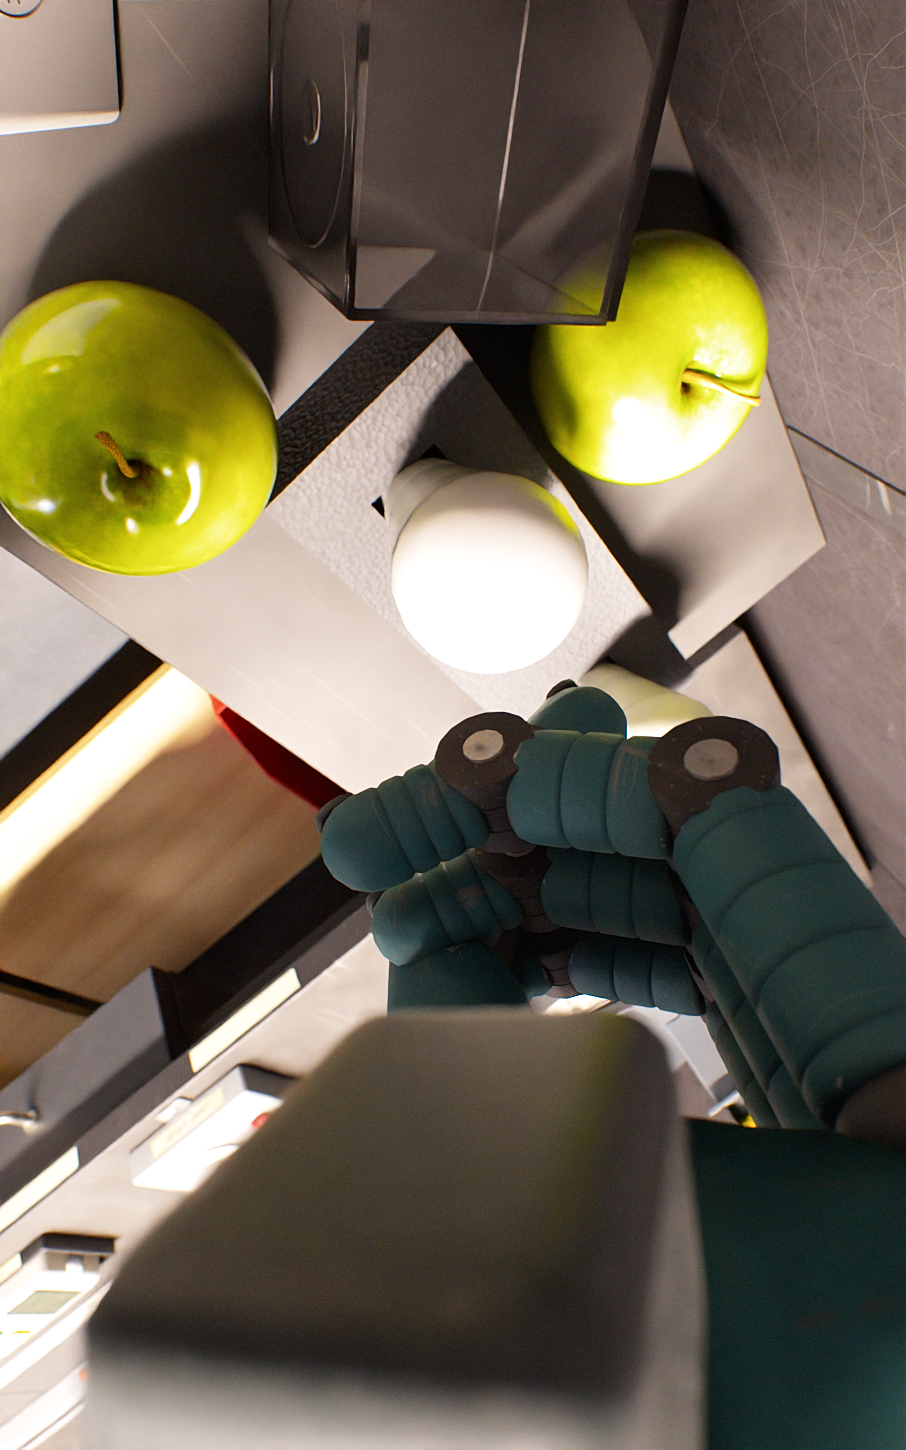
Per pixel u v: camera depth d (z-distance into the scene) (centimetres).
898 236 25.0
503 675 37.5
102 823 128.7
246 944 158.2
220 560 33.4
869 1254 7.4
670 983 15.5
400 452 29.3
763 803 11.4
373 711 41.1
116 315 22.3
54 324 22.1
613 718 18.7
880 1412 6.8
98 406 22.1
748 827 11.1
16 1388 99.2
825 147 24.9
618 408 28.2
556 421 30.0
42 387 21.9
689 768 12.1
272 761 120.9
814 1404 6.8
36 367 21.9
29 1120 84.6
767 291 33.3
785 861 10.6
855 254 27.2
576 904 14.5
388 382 27.8
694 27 26.0
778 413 39.6
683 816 11.9
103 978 149.2
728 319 27.7
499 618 24.9
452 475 26.9
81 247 25.6
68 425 22.3
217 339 23.8
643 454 29.4
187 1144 75.5
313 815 144.7
